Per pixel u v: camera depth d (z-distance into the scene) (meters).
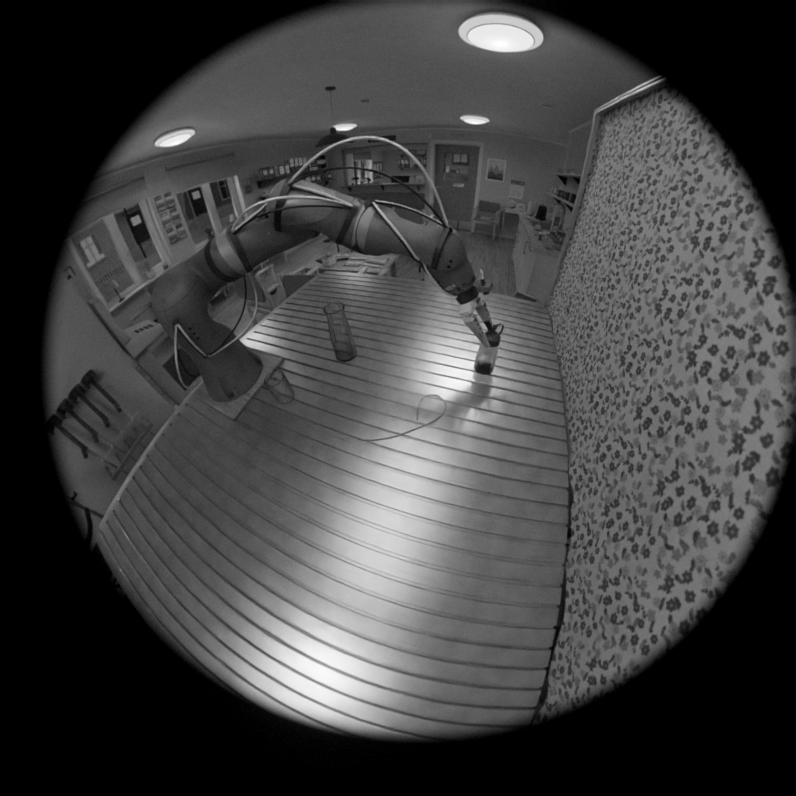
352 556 0.408
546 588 0.347
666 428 0.263
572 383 0.692
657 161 0.264
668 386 0.273
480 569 0.393
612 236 0.505
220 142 1.934
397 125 3.325
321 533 0.437
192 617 0.226
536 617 0.305
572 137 2.090
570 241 0.845
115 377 0.738
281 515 0.453
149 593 0.218
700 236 0.203
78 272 0.948
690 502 0.171
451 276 0.567
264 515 0.455
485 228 4.971
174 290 0.399
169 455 0.504
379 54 0.781
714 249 0.178
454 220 5.105
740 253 0.130
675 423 0.246
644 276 0.366
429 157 4.077
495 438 0.620
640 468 0.295
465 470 0.570
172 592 0.248
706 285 0.203
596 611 0.228
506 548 0.422
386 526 0.461
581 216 0.730
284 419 0.642
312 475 0.533
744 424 0.125
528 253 2.273
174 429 0.571
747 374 0.130
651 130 0.242
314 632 0.280
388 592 0.359
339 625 0.305
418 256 0.508
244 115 1.336
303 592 0.339
